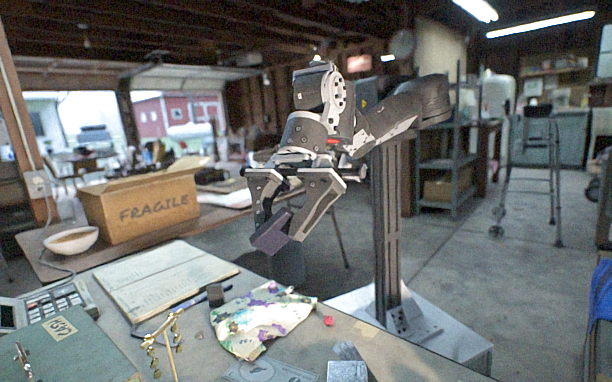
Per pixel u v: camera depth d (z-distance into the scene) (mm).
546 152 4721
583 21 4546
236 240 3034
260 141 8558
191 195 1401
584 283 1883
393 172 847
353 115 498
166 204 1313
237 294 762
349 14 6114
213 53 6823
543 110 2190
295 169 365
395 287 935
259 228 339
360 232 2965
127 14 3911
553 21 4040
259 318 623
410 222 3108
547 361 1358
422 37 2991
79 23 4023
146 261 968
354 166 328
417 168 3147
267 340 595
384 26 6259
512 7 4978
